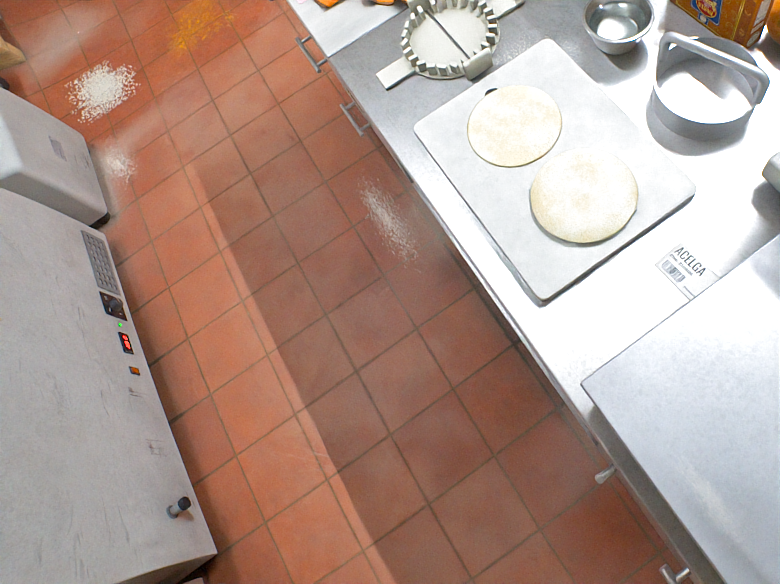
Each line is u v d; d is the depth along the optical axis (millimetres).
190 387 1551
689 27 700
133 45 2165
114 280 1625
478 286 1542
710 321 473
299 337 1562
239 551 1359
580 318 576
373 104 726
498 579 1258
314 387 1499
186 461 1469
